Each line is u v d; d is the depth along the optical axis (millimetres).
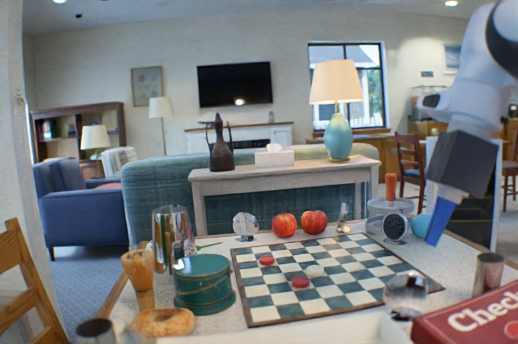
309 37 5257
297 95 5360
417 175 3110
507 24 291
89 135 3540
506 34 295
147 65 5148
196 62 5194
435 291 524
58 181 2828
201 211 1921
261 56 5247
